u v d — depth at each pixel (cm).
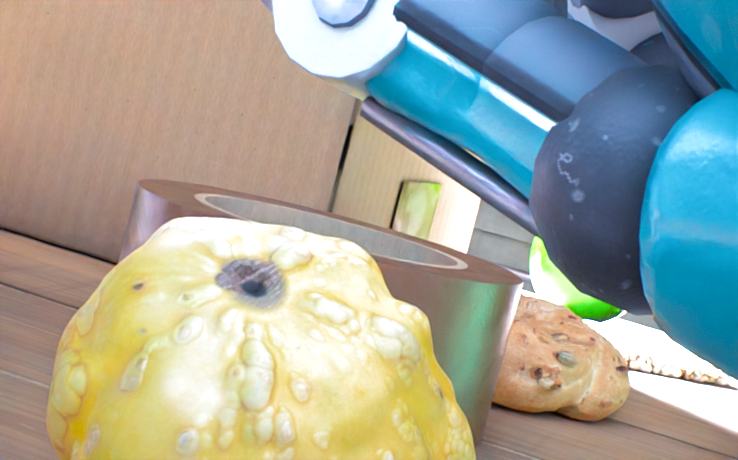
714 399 81.9
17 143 76.8
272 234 31.6
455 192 85.5
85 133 75.8
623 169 11.5
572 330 69.8
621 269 11.6
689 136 11.1
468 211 88.1
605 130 11.6
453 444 32.1
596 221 11.5
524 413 65.9
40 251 74.0
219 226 31.6
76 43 75.9
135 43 75.1
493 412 64.5
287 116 73.1
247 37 73.5
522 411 66.2
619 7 15.9
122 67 75.3
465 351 55.3
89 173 75.8
